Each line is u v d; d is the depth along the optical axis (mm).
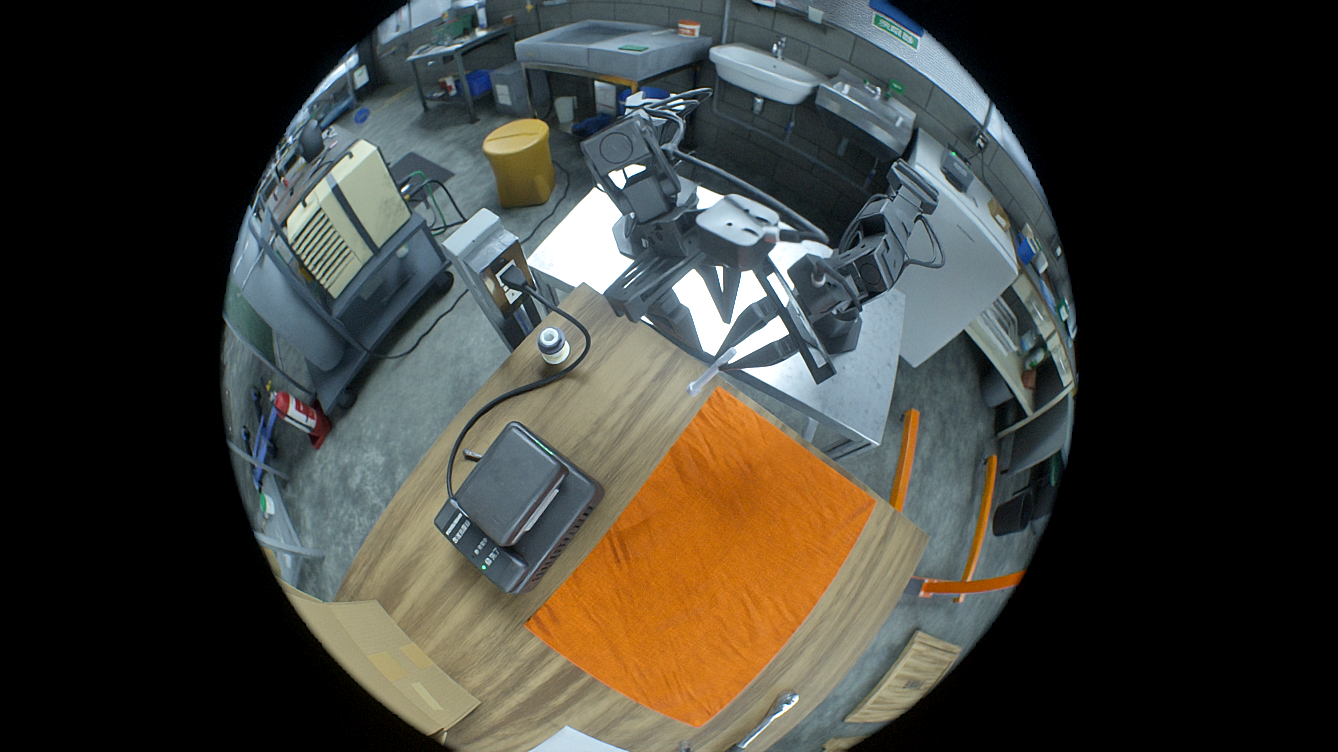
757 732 293
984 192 854
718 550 449
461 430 506
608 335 574
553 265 865
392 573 400
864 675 877
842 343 788
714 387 543
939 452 1305
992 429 1337
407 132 2380
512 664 363
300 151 852
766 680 358
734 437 513
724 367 406
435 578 409
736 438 512
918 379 1456
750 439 511
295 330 908
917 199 401
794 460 499
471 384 1407
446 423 1337
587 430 514
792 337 363
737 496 479
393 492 1201
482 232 463
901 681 756
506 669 357
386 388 1384
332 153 984
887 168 1347
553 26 1700
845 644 372
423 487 466
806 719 801
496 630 386
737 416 525
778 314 396
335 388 1199
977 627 782
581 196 1842
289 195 907
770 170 1901
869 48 844
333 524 1087
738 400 535
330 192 761
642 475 491
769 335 800
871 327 819
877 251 318
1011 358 1107
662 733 315
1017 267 747
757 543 452
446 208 1838
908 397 1418
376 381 1395
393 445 1282
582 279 848
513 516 342
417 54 1739
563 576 430
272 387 1333
